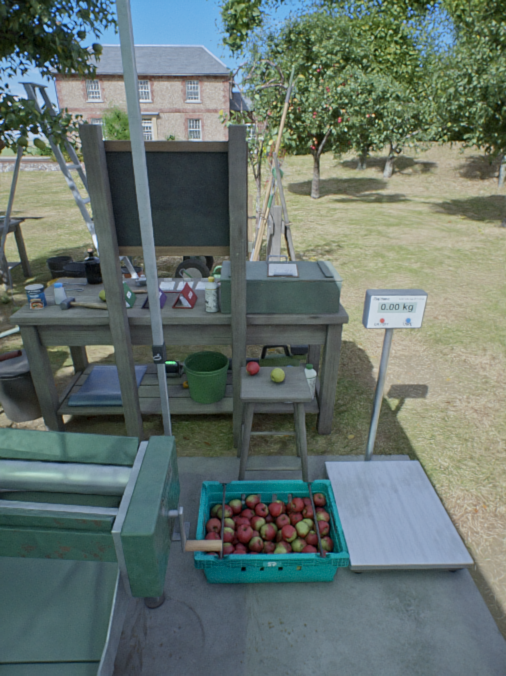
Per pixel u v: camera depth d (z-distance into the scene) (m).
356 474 2.100
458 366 3.317
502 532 1.918
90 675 0.955
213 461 2.322
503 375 3.174
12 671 0.961
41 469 1.184
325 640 1.497
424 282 5.211
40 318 2.127
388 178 15.093
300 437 1.951
